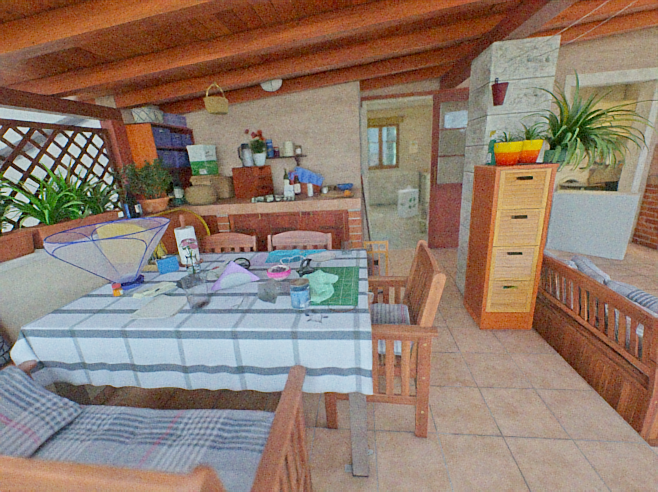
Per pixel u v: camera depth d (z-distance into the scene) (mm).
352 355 1097
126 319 1238
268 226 2838
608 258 3485
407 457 1369
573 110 2194
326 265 1708
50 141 2133
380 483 1268
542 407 1581
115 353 1212
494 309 2229
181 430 1064
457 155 3824
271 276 1491
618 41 3327
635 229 3893
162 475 512
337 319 1136
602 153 2238
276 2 1600
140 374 1223
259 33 1857
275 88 2816
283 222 2810
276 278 1493
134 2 1324
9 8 1318
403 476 1290
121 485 508
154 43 1845
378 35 2275
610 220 3419
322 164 3402
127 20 1349
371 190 8038
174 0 1305
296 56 2427
